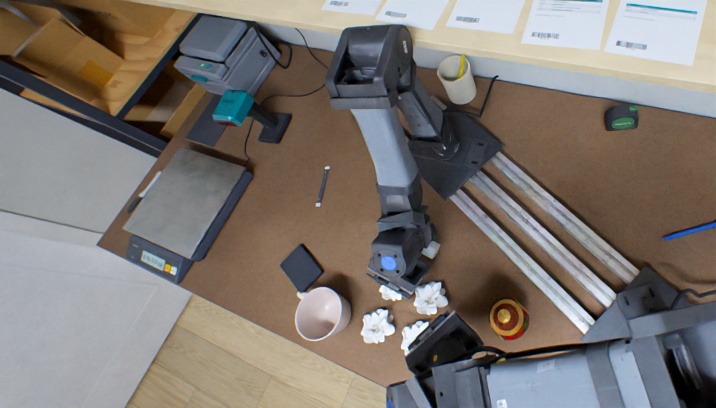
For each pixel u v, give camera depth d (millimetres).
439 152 844
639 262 740
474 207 822
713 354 294
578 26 520
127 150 1441
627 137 856
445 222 852
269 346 1729
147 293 1698
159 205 969
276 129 1045
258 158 1035
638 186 804
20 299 1307
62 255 1386
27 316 1335
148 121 1404
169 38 1095
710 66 457
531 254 786
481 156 854
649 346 278
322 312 807
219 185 959
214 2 711
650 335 279
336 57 506
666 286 681
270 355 1711
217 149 1078
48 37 928
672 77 460
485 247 811
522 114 935
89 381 1563
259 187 992
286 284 861
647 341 280
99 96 1042
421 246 683
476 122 950
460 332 572
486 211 845
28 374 1374
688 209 765
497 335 733
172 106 1468
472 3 579
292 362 1679
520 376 360
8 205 1180
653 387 271
